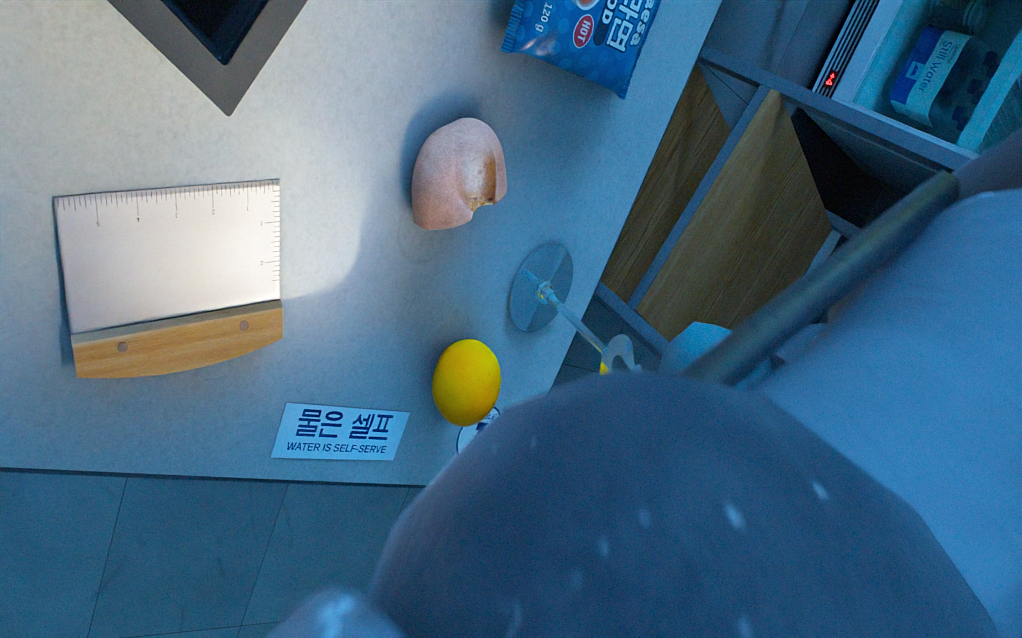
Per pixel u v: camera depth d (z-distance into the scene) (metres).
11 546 1.335
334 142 0.489
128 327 0.456
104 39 0.385
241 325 0.495
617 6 0.527
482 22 0.511
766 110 1.240
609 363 0.595
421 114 0.517
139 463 0.517
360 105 0.487
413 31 0.484
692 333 0.102
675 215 1.592
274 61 0.441
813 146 2.269
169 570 1.576
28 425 0.458
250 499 1.615
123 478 1.405
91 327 0.445
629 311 1.326
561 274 0.673
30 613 1.425
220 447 0.551
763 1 1.822
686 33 0.630
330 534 1.817
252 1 0.323
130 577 1.525
